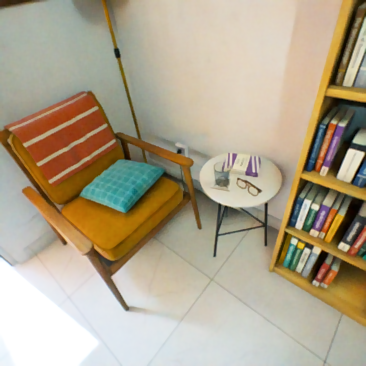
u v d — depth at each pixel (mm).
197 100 1406
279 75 1021
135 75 1649
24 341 1257
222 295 1309
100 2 1374
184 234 1633
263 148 1290
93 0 1342
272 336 1143
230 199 1084
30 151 1194
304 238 1046
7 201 1397
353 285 1202
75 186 1398
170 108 1604
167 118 1686
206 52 1187
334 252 979
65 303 1380
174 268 1459
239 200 1073
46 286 1472
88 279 1473
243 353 1108
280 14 894
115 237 1120
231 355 1108
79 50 1385
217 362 1095
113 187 1252
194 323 1224
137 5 1302
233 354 1110
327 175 846
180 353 1137
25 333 1285
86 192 1306
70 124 1302
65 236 1008
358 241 900
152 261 1511
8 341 1266
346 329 1129
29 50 1206
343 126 714
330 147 774
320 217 961
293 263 1249
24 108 1285
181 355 1131
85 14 1338
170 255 1527
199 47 1197
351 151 747
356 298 1158
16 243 1535
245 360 1088
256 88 1122
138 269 1482
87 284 1450
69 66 1377
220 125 1398
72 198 1409
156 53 1408
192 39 1198
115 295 1193
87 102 1355
